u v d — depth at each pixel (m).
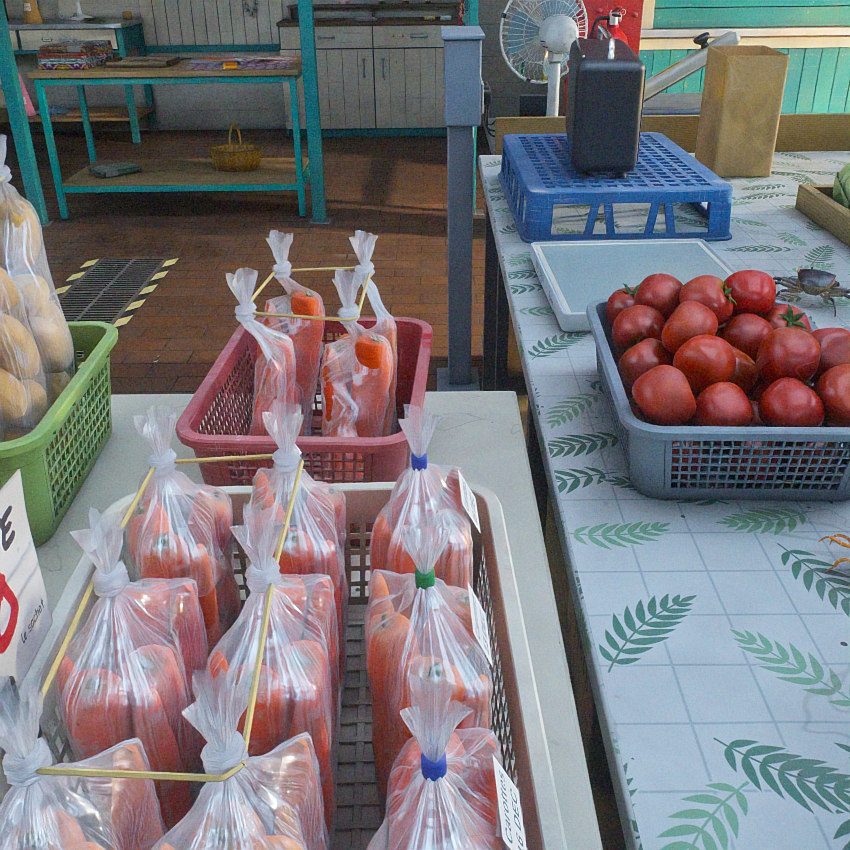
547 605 0.779
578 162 1.750
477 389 3.173
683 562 0.830
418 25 6.981
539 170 1.841
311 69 4.739
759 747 0.638
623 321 1.050
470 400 1.130
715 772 0.620
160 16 7.351
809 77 5.499
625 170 1.751
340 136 7.412
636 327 1.039
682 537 0.865
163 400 1.139
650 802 0.599
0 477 0.805
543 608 0.775
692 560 0.833
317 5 7.170
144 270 4.412
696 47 5.409
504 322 2.779
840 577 0.808
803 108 5.582
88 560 0.651
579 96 1.697
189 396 1.149
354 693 0.689
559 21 2.421
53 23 6.913
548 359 1.238
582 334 1.315
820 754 0.633
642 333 1.038
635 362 1.006
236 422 0.960
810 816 0.588
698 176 1.786
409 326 1.031
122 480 0.970
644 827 0.583
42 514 0.849
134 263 4.521
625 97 1.685
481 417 1.089
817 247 1.672
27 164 4.968
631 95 1.683
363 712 0.669
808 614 0.764
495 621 0.628
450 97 2.661
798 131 2.496
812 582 0.802
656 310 1.055
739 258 1.619
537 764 0.484
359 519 0.741
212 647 0.633
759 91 2.084
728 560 0.832
